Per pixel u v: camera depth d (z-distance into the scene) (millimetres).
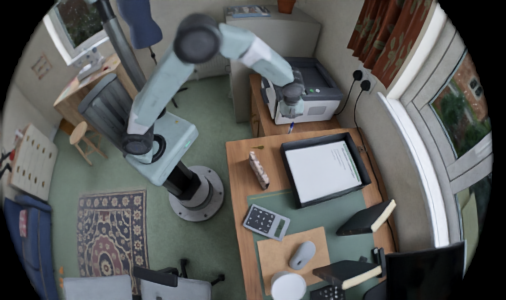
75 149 1610
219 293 1006
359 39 459
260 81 1090
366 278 274
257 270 486
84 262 978
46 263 686
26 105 898
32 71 659
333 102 781
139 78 483
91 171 1457
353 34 498
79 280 290
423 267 205
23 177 756
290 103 537
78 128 1197
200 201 1197
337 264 443
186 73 329
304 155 660
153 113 400
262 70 381
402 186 501
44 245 788
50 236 1009
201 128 1654
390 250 465
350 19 549
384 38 353
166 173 604
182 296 639
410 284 228
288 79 414
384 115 568
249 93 1296
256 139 705
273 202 589
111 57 1252
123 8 697
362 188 598
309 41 916
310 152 667
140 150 499
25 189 769
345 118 887
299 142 653
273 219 548
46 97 1192
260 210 564
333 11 639
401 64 332
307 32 851
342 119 920
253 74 1127
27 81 683
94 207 1267
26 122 967
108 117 448
